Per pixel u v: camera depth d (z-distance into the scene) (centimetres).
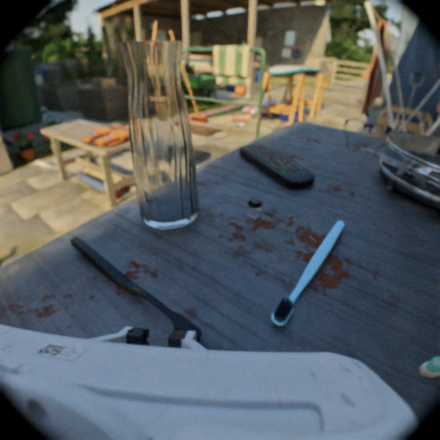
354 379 7.7
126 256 27.0
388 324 20.4
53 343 9.8
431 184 34.2
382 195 40.0
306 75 425.1
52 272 24.6
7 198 190.9
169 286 23.8
